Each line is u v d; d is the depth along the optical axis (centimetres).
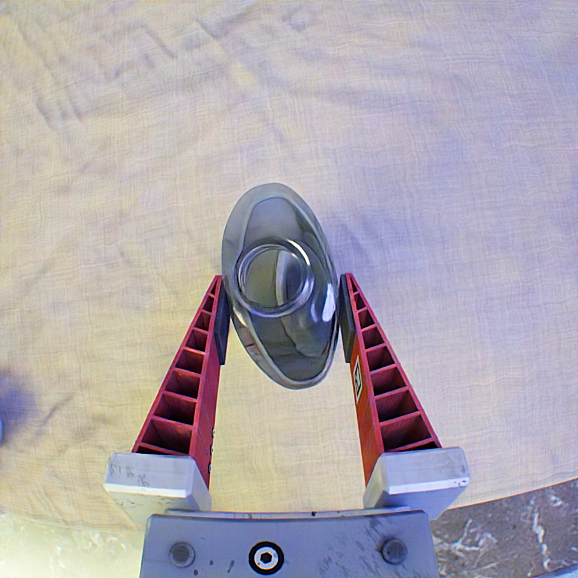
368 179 32.3
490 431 29.7
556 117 30.6
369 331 14.6
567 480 28.4
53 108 36.5
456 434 30.0
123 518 32.7
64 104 36.4
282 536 8.6
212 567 8.0
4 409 34.6
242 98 34.0
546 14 31.2
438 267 31.1
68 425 33.9
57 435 34.0
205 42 34.9
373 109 32.6
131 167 34.8
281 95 33.6
